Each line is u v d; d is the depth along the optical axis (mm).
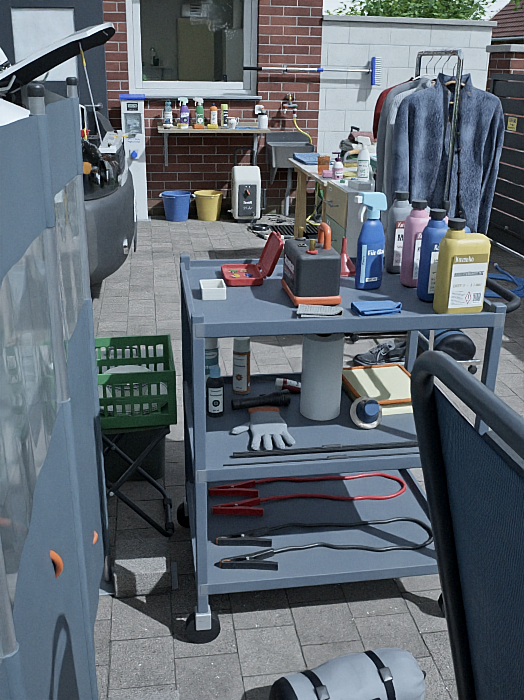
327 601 2034
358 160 4151
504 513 581
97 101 6433
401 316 1620
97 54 6290
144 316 4285
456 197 3259
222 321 1569
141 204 6769
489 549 636
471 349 3575
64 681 1182
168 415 2092
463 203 3266
